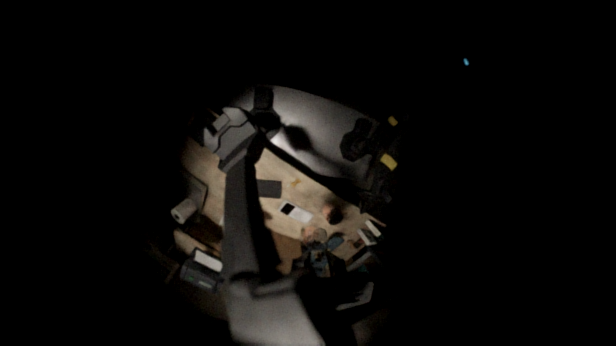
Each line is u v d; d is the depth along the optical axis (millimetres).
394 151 350
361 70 1154
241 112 142
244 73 841
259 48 883
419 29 339
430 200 1670
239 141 162
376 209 1904
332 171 687
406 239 1614
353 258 872
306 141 609
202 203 402
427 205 1684
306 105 555
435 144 1352
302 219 526
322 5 666
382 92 1287
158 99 439
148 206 250
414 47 522
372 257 730
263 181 439
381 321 162
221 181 419
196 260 207
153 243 171
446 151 1189
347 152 656
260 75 1002
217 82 889
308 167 652
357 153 593
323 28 896
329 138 627
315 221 564
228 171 129
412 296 320
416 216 1717
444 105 743
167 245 222
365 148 529
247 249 54
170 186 322
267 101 469
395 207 2060
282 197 489
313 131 601
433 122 1096
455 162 1124
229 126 145
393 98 1340
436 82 627
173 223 337
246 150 130
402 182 1868
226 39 390
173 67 398
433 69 544
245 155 132
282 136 580
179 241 234
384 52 887
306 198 512
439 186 1598
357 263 730
